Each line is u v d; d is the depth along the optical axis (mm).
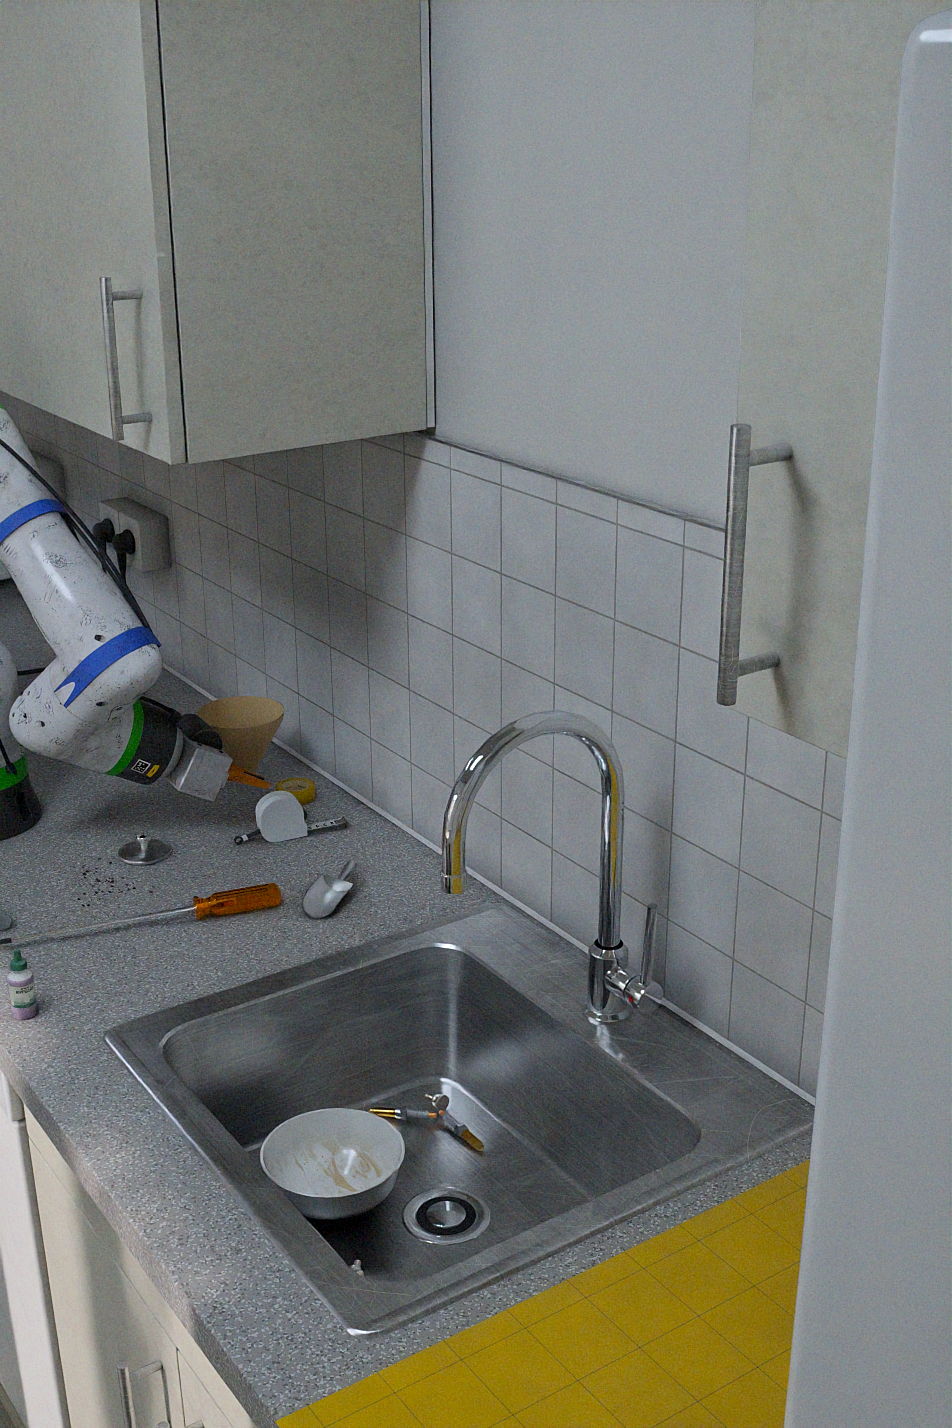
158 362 1654
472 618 1862
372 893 1944
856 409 881
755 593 981
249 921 1882
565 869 1812
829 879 1454
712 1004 1639
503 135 1631
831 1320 514
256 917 1891
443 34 1678
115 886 1965
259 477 2245
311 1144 1717
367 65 1666
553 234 1599
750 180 909
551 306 1627
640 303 1513
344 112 1668
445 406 1829
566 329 1615
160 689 2597
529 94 1581
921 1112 460
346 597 2107
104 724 1926
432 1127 1789
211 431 1695
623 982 1629
